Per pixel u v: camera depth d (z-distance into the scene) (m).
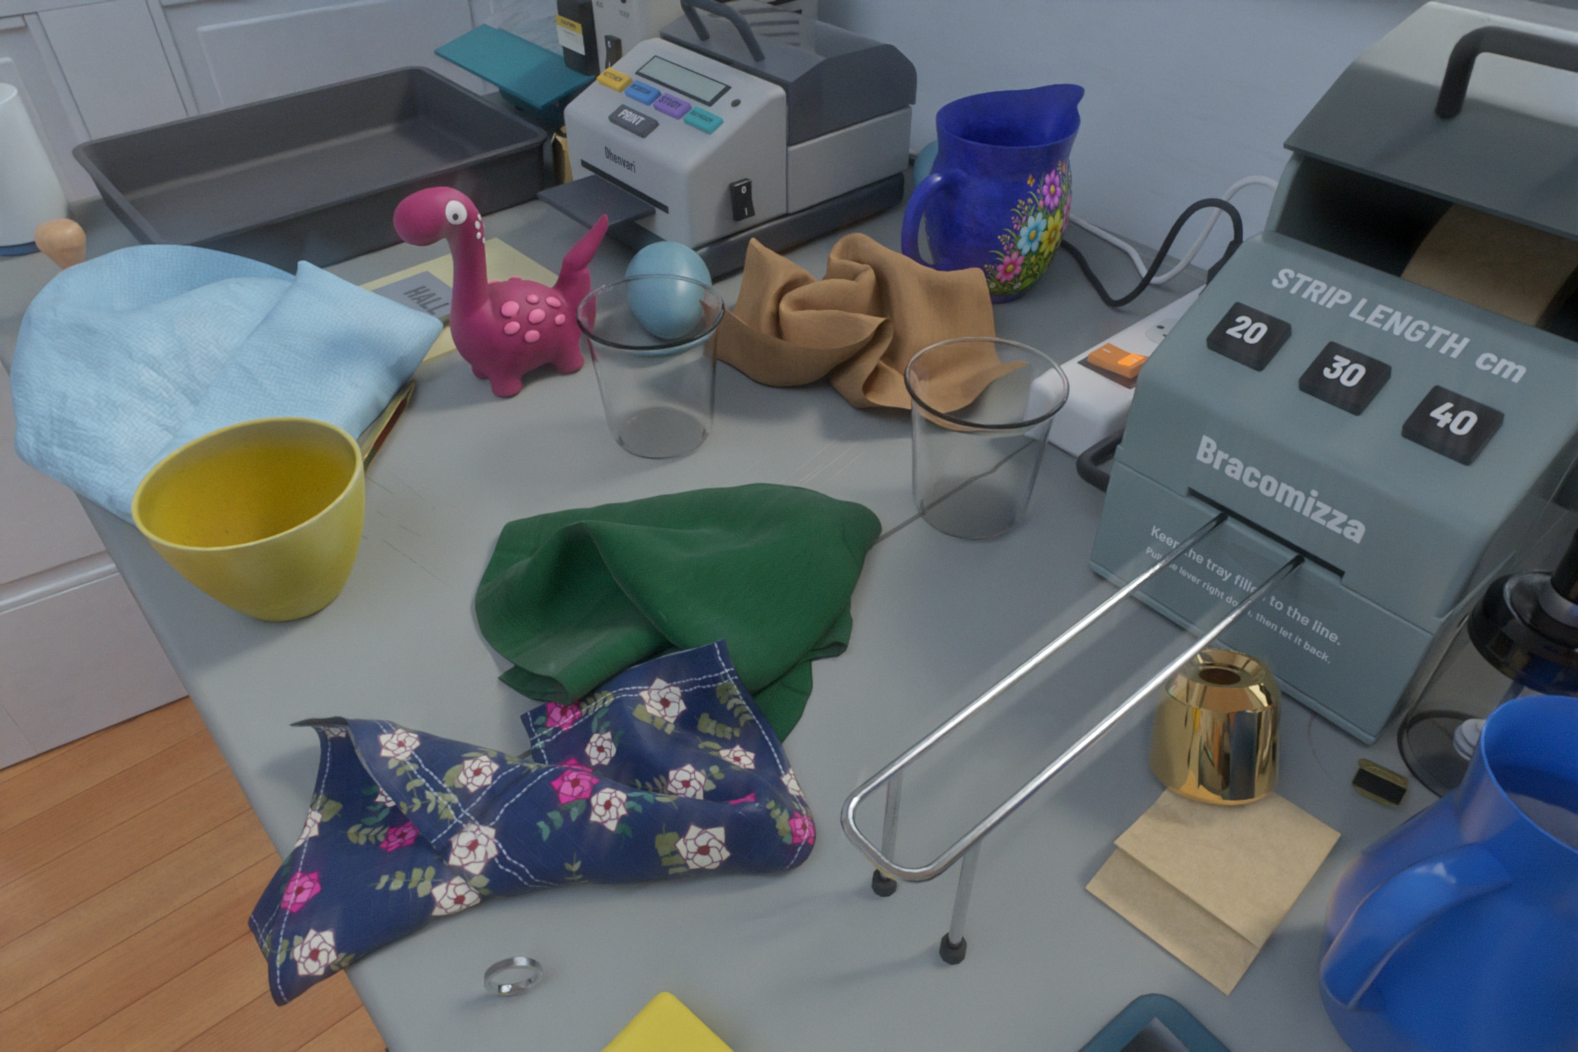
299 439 0.544
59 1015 1.146
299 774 0.461
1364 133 0.442
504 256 0.820
